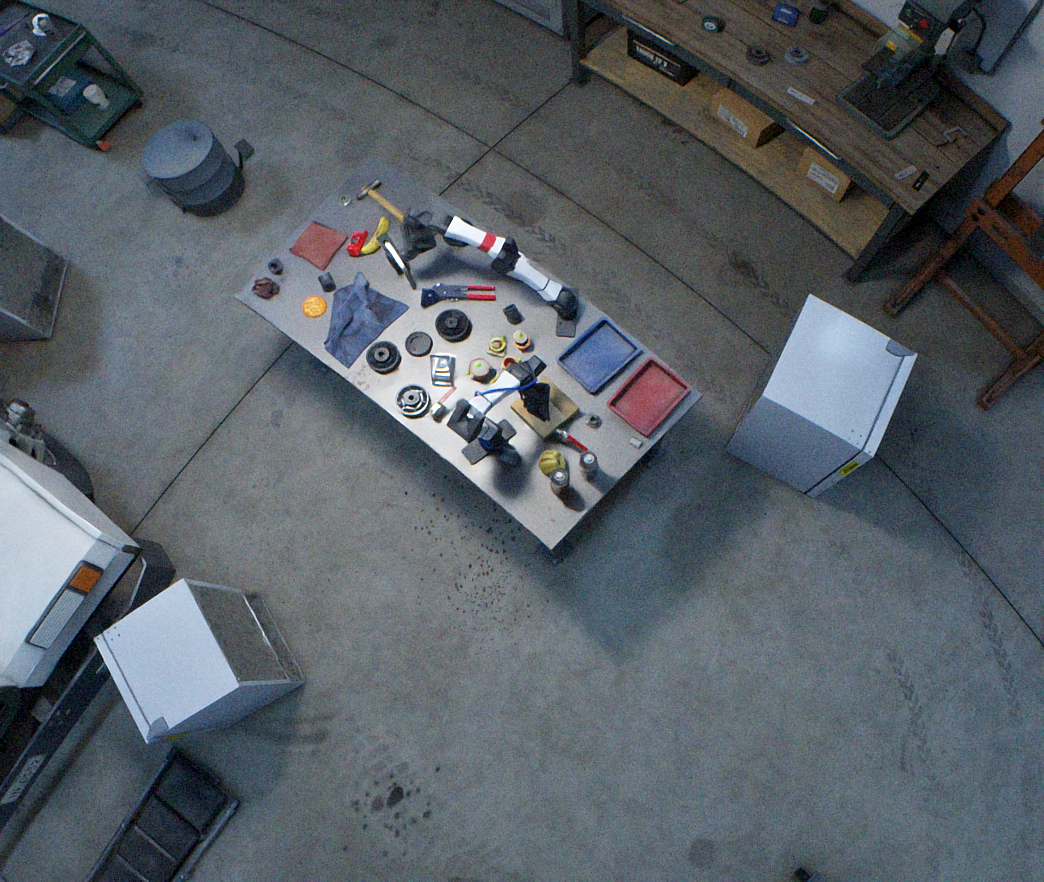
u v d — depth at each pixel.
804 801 3.704
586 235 3.297
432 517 3.730
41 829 4.416
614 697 3.765
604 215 3.256
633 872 3.916
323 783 4.084
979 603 3.348
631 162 3.160
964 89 2.006
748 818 3.768
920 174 2.219
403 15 3.105
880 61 1.915
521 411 2.729
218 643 3.165
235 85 3.338
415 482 3.707
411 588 3.817
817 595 3.498
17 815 4.426
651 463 3.499
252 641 3.533
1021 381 3.050
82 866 4.415
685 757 3.764
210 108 3.391
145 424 3.849
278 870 4.218
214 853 4.260
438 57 3.152
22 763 3.605
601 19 2.952
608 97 3.081
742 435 3.114
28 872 4.488
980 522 3.263
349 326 2.797
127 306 3.723
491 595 3.762
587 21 2.906
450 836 4.032
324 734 4.033
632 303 3.344
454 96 3.203
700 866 3.854
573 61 2.909
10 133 3.564
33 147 3.571
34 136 3.552
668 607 3.635
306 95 3.307
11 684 3.166
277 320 2.835
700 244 3.212
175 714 3.239
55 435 3.937
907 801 3.610
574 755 3.852
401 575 3.811
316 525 3.826
